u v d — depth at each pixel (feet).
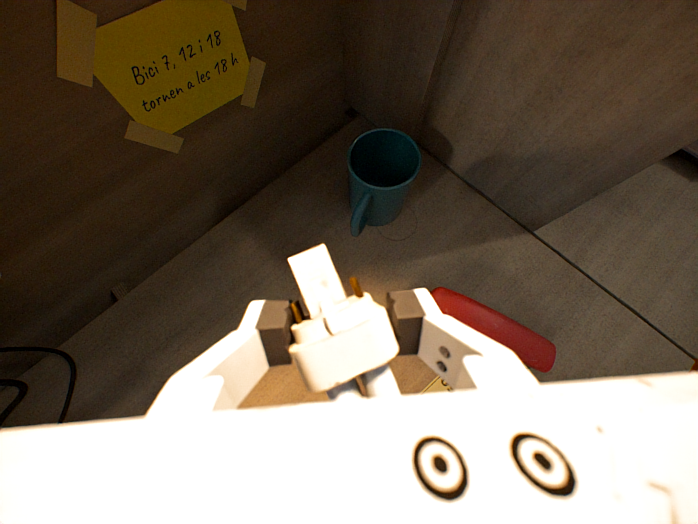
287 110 1.133
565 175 0.836
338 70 1.175
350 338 0.235
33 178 0.695
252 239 1.120
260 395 0.932
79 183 0.777
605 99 0.642
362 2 0.883
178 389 0.192
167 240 1.182
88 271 1.011
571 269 1.037
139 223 1.018
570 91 0.682
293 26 0.891
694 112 0.551
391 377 0.261
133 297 1.057
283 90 1.046
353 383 0.259
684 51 0.509
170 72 0.735
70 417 0.930
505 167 0.980
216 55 0.785
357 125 1.290
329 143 1.262
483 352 0.207
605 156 0.721
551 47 0.651
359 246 1.095
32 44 0.540
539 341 0.815
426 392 0.916
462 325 0.239
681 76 0.532
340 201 1.163
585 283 1.018
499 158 0.973
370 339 0.236
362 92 1.195
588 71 0.631
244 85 0.912
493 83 0.811
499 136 0.914
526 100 0.774
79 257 0.944
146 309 1.041
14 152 0.634
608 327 0.966
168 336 1.006
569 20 0.597
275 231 1.128
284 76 1.004
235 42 0.796
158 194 0.986
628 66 0.577
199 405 0.179
